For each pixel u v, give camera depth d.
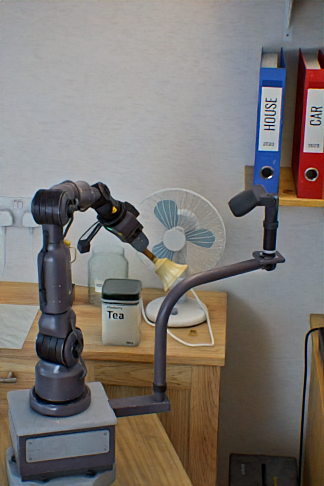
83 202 2.308
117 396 2.739
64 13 2.809
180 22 2.793
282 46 2.794
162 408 2.352
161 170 2.938
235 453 3.067
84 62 2.850
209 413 2.725
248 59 2.813
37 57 2.856
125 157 2.933
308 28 2.773
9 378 2.691
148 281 3.057
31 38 2.839
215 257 3.015
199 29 2.796
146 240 2.565
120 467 2.430
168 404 2.352
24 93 2.893
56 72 2.866
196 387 2.702
